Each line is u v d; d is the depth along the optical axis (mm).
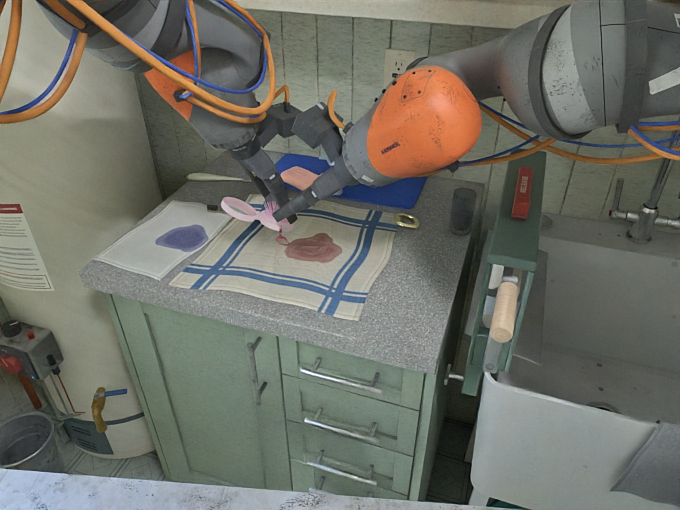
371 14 960
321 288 994
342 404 1075
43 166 1118
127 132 1237
